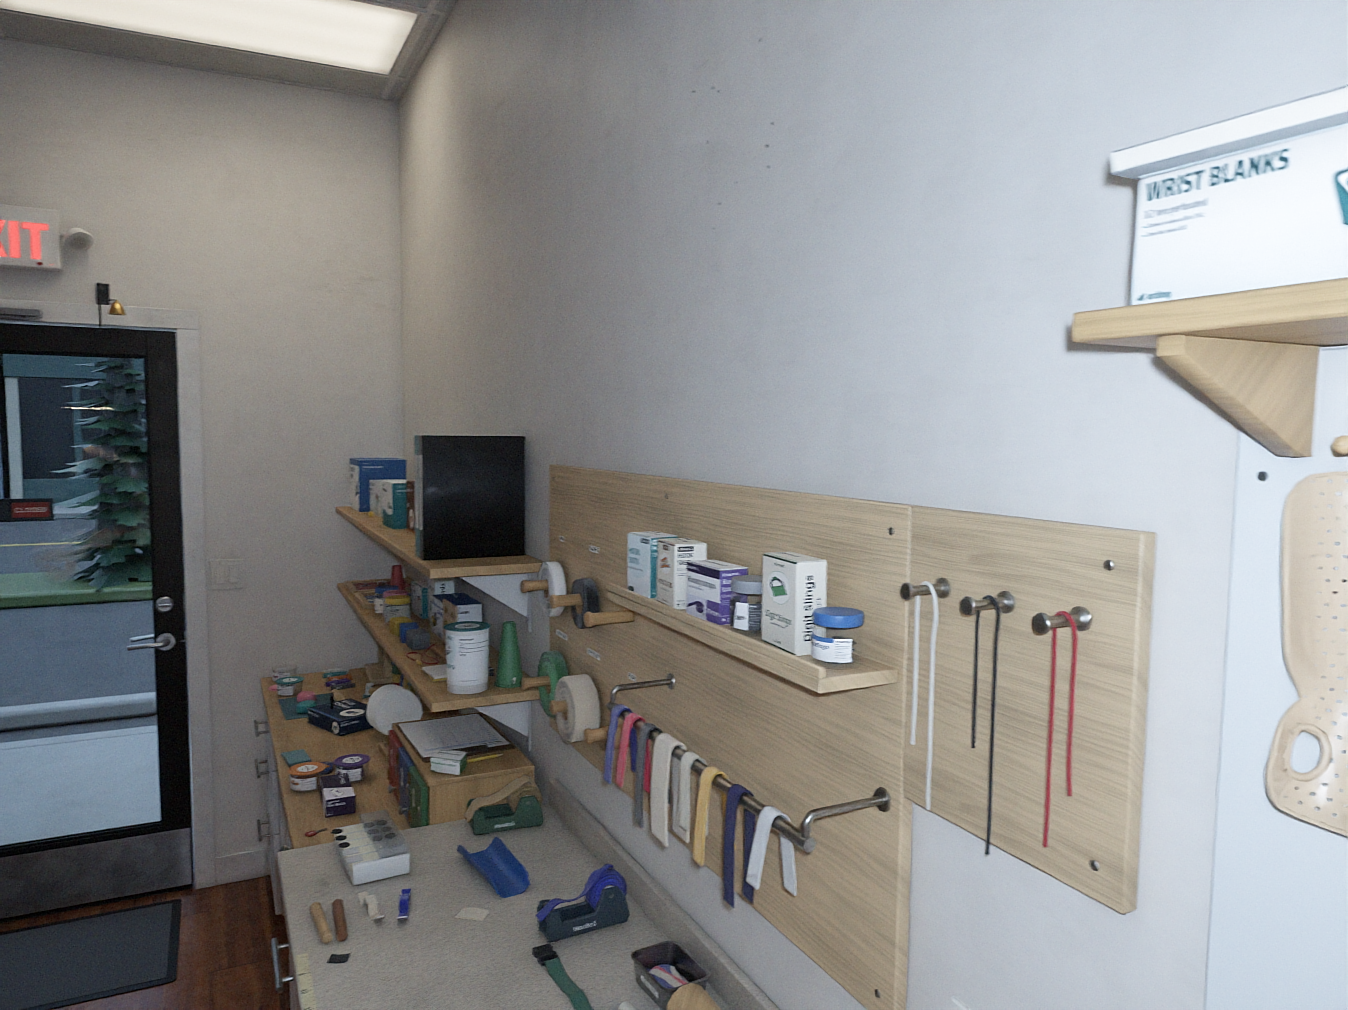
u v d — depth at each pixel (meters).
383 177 3.654
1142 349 0.769
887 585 1.037
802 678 1.006
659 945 1.479
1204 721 0.729
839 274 1.135
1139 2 0.762
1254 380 0.600
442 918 1.638
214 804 3.563
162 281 3.350
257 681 3.596
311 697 3.237
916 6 1.000
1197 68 0.720
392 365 3.725
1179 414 0.741
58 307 3.206
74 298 3.237
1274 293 0.506
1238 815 0.689
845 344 1.128
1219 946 0.706
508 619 2.470
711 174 1.414
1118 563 0.771
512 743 2.349
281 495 3.582
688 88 1.473
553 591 1.957
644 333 1.648
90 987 2.913
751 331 1.323
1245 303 0.521
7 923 3.291
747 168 1.320
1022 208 0.878
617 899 1.615
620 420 1.756
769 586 1.130
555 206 2.049
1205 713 0.728
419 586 2.994
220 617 3.521
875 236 1.072
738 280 1.351
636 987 1.441
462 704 2.099
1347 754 0.609
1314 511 0.610
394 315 3.713
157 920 3.311
